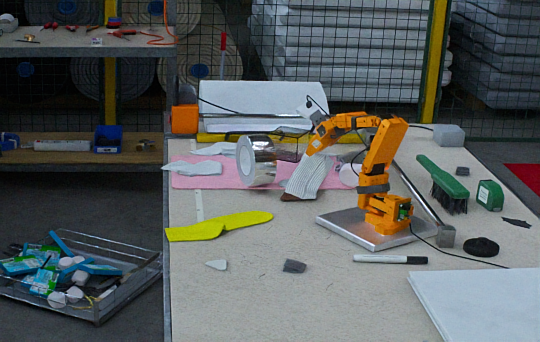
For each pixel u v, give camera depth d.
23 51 3.463
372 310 1.415
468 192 1.820
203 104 2.498
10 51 3.456
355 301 1.444
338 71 5.048
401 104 5.660
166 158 2.113
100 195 3.851
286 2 4.851
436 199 1.925
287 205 1.850
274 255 1.605
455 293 1.442
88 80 4.950
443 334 1.330
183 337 1.304
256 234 1.695
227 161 2.099
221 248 1.624
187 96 2.265
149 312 2.851
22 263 2.913
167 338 1.299
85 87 4.973
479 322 1.346
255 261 1.577
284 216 1.790
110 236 3.428
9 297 2.887
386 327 1.362
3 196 3.780
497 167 4.495
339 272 1.548
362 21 4.967
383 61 5.070
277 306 1.415
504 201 1.932
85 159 3.770
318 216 1.756
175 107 2.237
